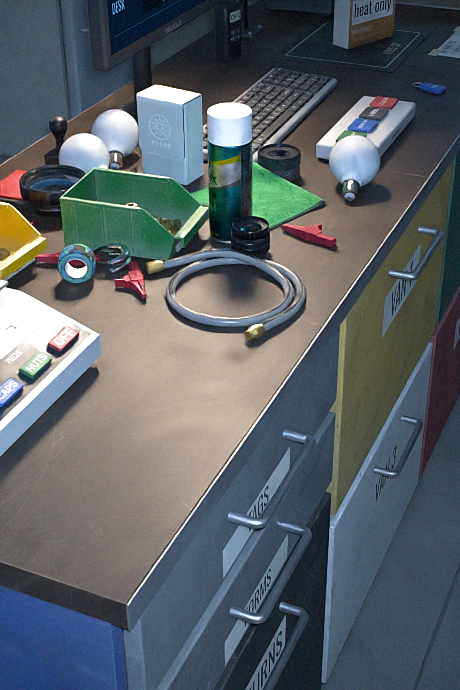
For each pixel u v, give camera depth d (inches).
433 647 80.75
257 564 50.98
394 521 82.82
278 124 72.90
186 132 64.73
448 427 103.84
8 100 156.92
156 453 43.97
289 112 74.80
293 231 60.32
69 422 45.83
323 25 94.95
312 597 62.91
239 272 56.92
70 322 48.85
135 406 46.77
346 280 56.07
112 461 43.56
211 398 47.22
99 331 52.05
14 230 58.10
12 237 58.44
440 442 101.87
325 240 59.11
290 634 59.90
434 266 75.73
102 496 41.74
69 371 46.96
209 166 57.98
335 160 64.43
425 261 64.29
